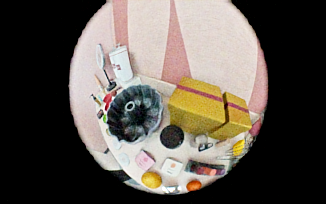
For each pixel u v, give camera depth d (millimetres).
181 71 262
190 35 166
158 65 307
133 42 299
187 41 183
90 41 170
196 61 207
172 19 155
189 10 111
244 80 121
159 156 145
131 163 103
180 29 168
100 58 272
